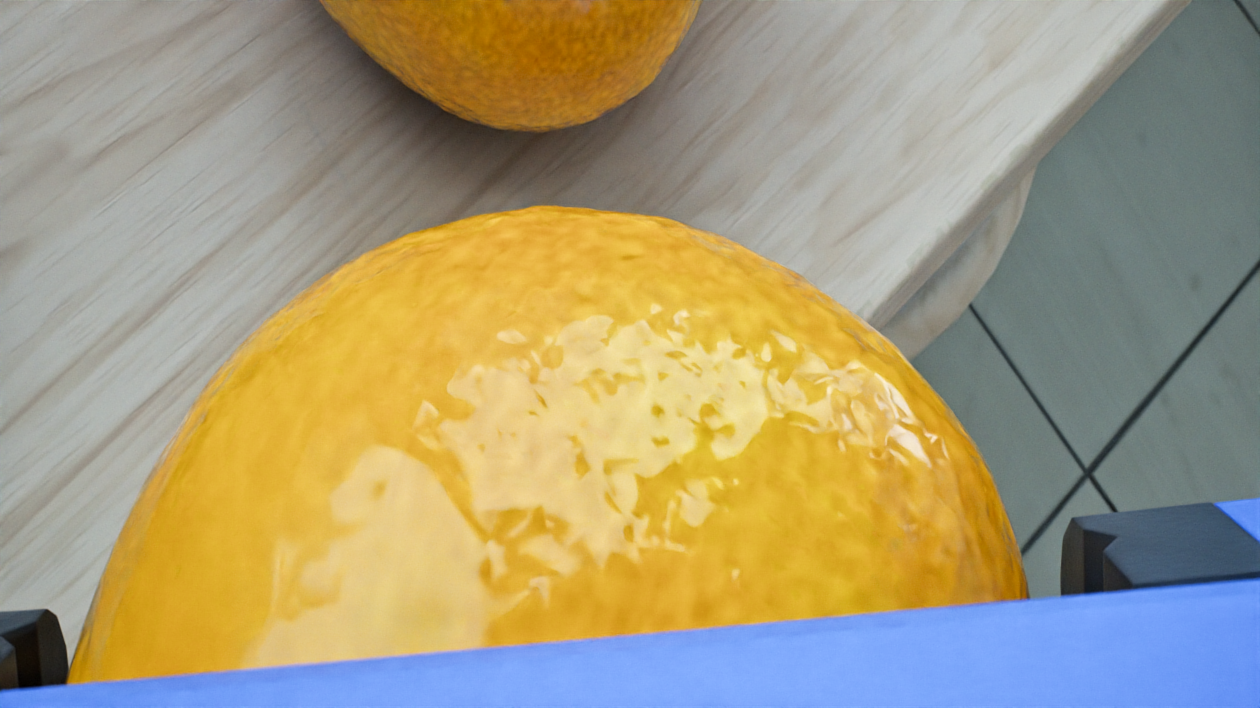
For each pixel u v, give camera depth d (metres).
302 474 0.105
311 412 0.108
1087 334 1.298
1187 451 1.290
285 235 0.260
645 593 0.102
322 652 0.101
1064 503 1.249
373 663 0.076
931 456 0.111
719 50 0.291
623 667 0.071
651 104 0.284
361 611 0.101
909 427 0.112
